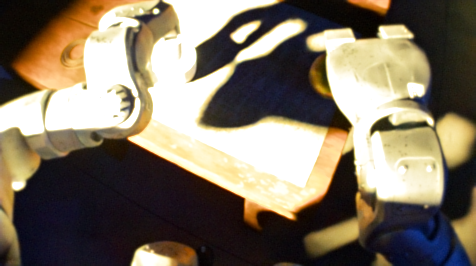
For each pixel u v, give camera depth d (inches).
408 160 6.75
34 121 10.62
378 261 44.59
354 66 9.56
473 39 62.44
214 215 48.38
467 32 63.26
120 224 47.77
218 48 22.23
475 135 52.53
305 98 20.58
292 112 20.20
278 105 20.41
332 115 20.08
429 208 6.70
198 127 19.90
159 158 52.11
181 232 47.35
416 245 7.93
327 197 49.10
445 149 51.62
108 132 11.12
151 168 51.45
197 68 21.60
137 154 52.42
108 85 10.97
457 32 63.07
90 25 23.80
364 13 23.69
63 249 45.82
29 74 21.99
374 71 9.19
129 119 11.12
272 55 21.93
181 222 47.97
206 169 18.90
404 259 8.36
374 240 8.35
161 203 49.17
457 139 52.33
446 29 63.40
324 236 46.66
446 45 61.30
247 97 20.66
